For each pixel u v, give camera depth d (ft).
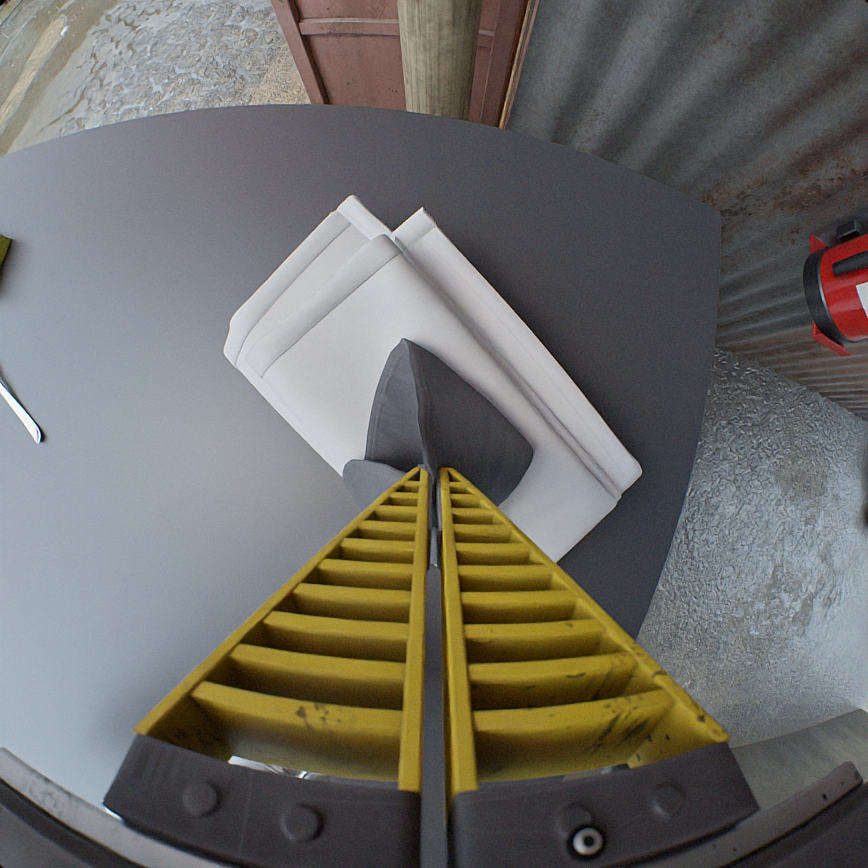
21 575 0.783
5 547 0.779
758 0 0.392
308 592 0.227
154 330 0.750
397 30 1.181
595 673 0.172
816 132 0.711
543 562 0.271
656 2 0.578
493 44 1.187
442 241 0.609
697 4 0.512
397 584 0.260
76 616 0.789
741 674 3.496
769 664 3.499
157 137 0.720
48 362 0.751
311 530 0.775
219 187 0.733
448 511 0.346
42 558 0.780
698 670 3.477
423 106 1.237
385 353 0.567
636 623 0.790
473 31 0.873
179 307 0.748
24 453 0.763
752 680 3.507
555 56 0.948
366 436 0.588
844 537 3.419
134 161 0.723
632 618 0.790
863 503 3.398
